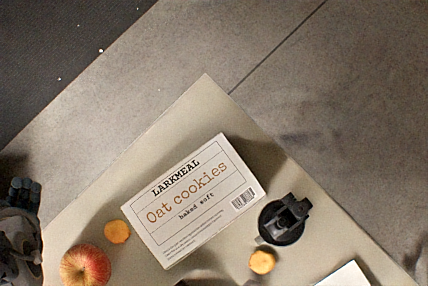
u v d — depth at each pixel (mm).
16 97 1930
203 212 1083
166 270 1131
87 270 1076
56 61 1942
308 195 1145
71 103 1929
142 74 1938
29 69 1941
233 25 1955
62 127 1921
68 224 1142
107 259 1096
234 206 1084
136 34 1954
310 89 1929
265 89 1930
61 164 1907
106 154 1910
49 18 1960
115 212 1144
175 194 1087
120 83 1935
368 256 1131
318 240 1136
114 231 1131
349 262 1122
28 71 1940
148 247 1077
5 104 1928
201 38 1950
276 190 1147
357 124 1915
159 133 1161
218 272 1130
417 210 1882
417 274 1859
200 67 1939
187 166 1093
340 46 1945
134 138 1915
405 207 1884
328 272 1129
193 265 1132
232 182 1089
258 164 1153
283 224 1103
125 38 1952
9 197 1020
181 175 1091
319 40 1947
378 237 1874
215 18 1958
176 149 1157
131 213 1085
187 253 1076
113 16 1958
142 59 1944
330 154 1905
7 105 1927
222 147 1096
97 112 1925
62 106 1928
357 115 1918
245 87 1931
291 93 1928
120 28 1955
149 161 1155
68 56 1945
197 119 1164
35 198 1023
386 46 1944
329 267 1130
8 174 1904
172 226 1081
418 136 1909
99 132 1918
